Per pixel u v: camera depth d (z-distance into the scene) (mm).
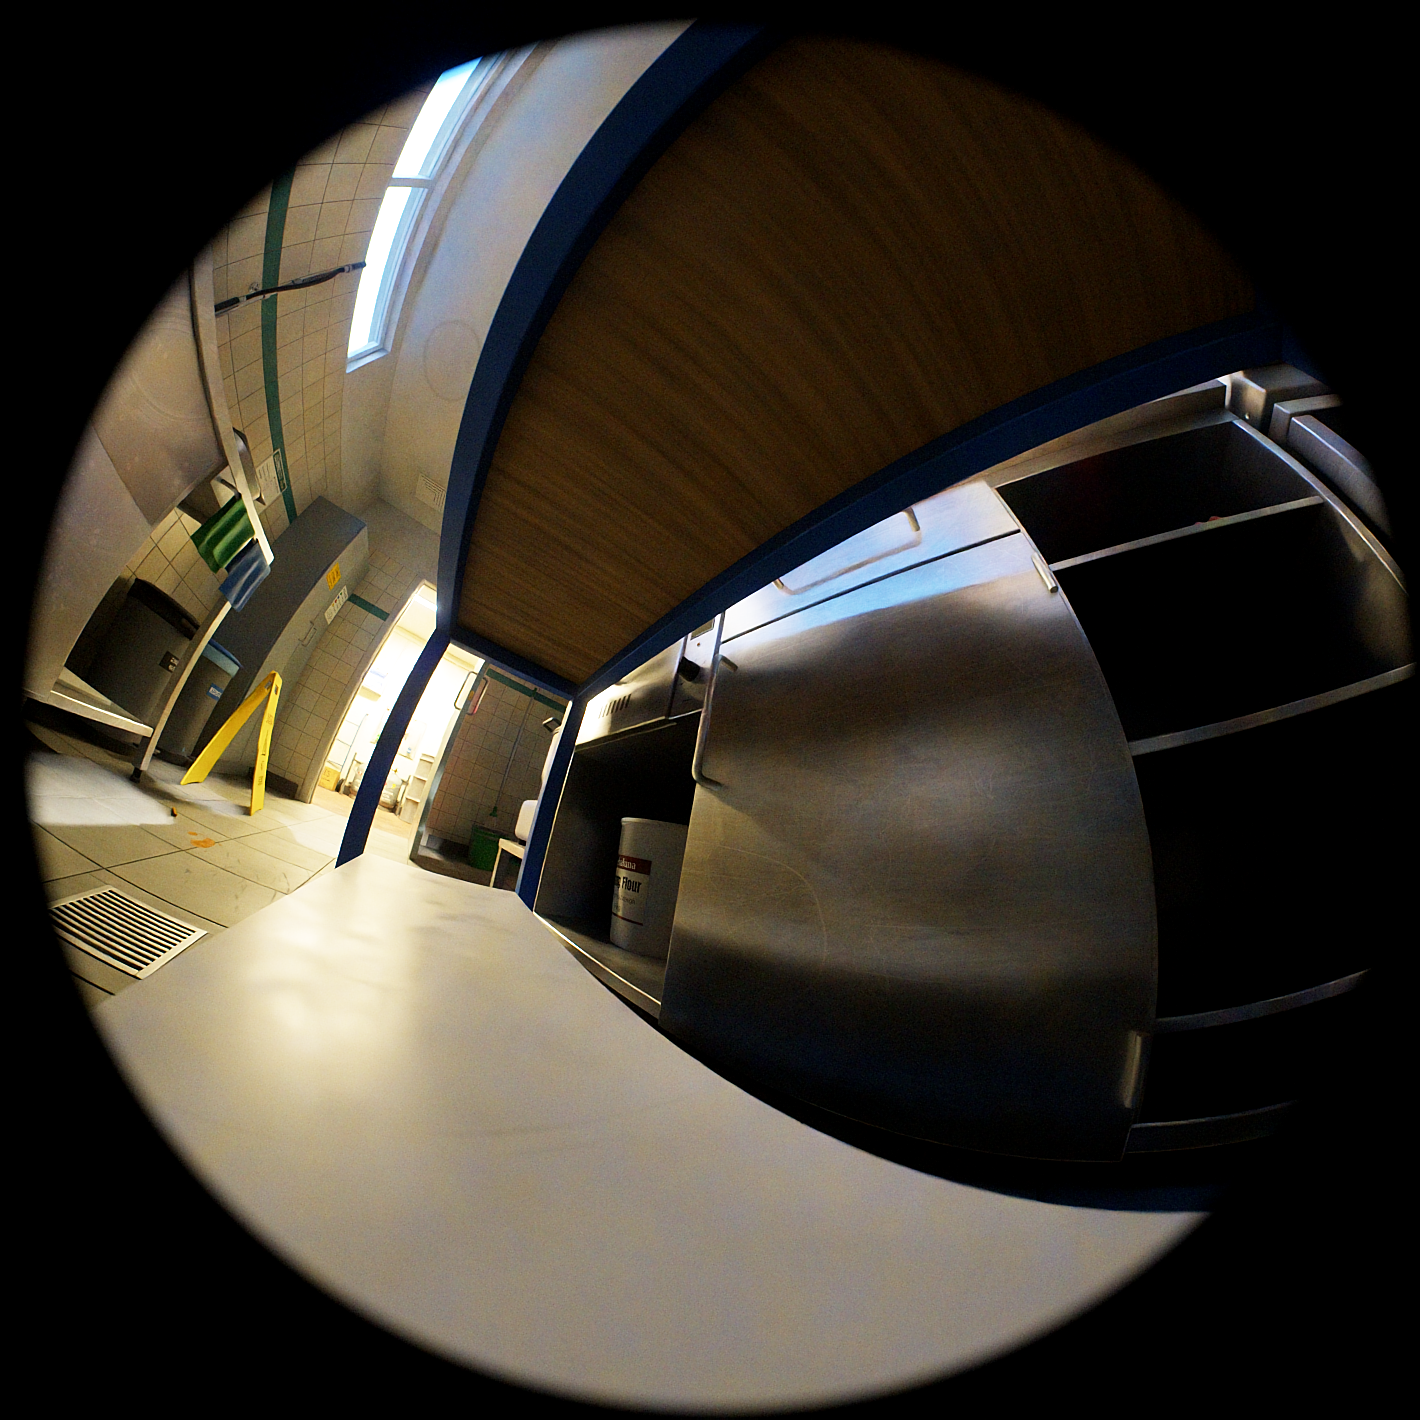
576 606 519
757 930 302
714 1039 267
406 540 2067
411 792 3053
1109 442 205
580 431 263
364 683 3262
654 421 254
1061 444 253
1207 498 158
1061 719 195
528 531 383
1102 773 160
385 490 1803
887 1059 172
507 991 151
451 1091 59
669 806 1053
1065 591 262
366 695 3279
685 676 557
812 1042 214
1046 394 137
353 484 1406
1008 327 115
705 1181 50
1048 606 226
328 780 2523
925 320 136
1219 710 250
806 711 379
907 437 229
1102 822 150
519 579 468
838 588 424
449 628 546
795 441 258
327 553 1212
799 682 404
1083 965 121
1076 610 276
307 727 1413
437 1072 64
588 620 550
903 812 262
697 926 349
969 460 204
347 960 98
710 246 114
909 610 335
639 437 270
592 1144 59
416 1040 75
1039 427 155
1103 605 254
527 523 371
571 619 551
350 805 2237
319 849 762
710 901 354
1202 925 175
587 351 190
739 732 438
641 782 992
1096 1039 90
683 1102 91
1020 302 94
